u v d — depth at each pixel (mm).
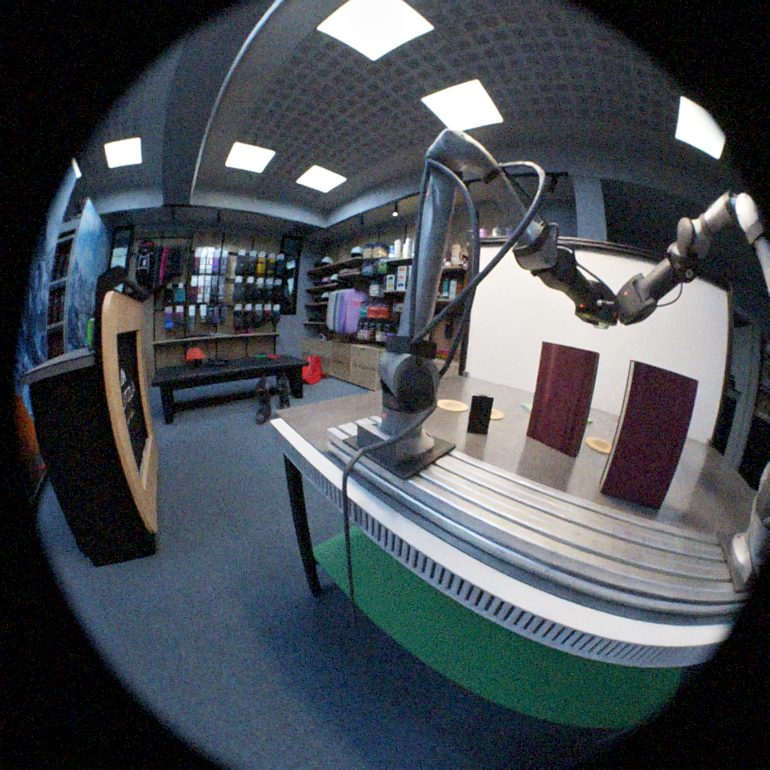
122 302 476
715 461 317
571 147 1369
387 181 2931
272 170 2313
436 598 597
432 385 316
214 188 2212
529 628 158
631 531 180
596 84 469
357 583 629
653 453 256
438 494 277
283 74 786
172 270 2360
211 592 565
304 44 522
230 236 3167
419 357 309
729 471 232
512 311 1089
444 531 270
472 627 492
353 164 2469
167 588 451
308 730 216
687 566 88
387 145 2076
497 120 1413
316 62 756
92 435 339
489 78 908
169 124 500
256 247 3636
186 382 1843
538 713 187
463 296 233
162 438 1453
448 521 267
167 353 2748
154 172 1142
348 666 482
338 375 4179
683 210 839
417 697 392
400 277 3090
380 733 256
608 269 745
